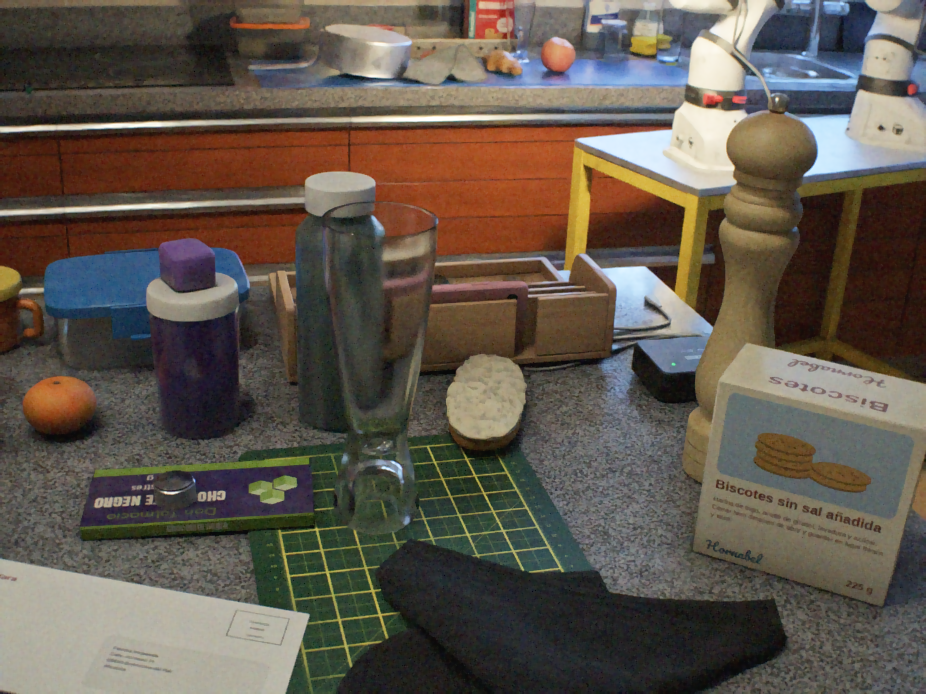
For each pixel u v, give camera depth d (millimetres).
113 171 2319
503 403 909
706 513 754
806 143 743
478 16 2750
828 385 713
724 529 752
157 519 755
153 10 2732
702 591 729
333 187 832
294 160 2410
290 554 742
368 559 742
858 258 2901
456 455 874
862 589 720
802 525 724
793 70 3027
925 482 2643
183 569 725
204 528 758
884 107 2353
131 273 1027
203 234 2427
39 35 2685
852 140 2396
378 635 670
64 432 864
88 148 2285
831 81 2733
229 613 672
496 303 992
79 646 624
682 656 660
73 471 828
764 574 749
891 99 2349
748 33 2058
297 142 2395
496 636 634
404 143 2463
